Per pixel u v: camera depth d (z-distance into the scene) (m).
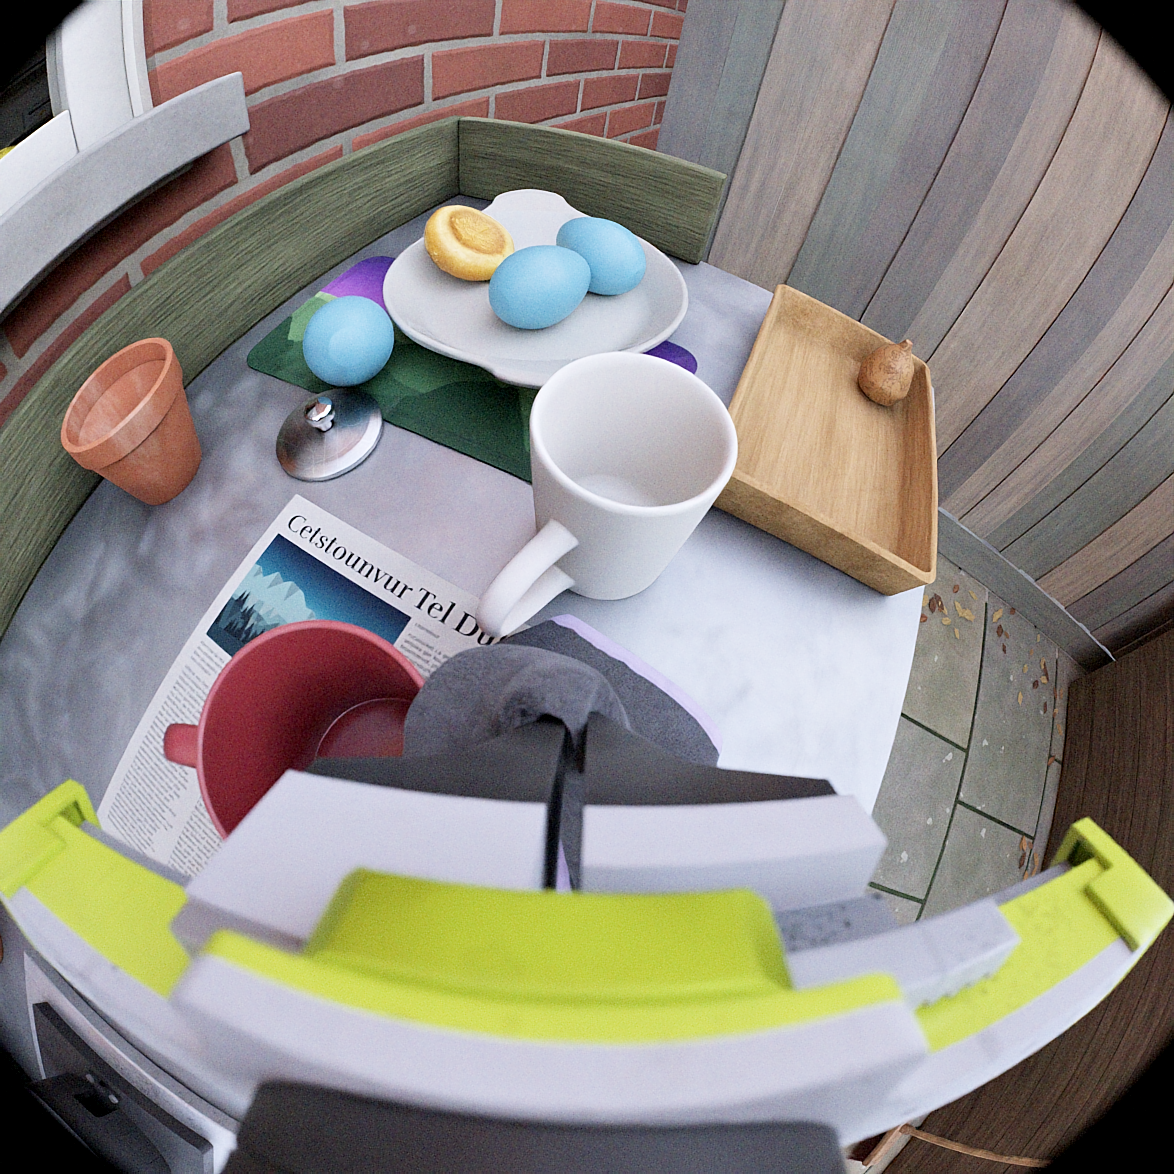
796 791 0.066
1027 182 0.479
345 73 0.243
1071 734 1.111
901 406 0.356
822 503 0.297
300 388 0.304
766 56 0.580
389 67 0.272
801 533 0.269
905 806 1.035
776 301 0.341
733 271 1.081
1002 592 1.335
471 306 0.344
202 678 0.214
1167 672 0.732
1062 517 0.997
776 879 0.050
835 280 0.957
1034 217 0.526
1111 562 0.953
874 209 0.767
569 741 0.110
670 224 0.393
